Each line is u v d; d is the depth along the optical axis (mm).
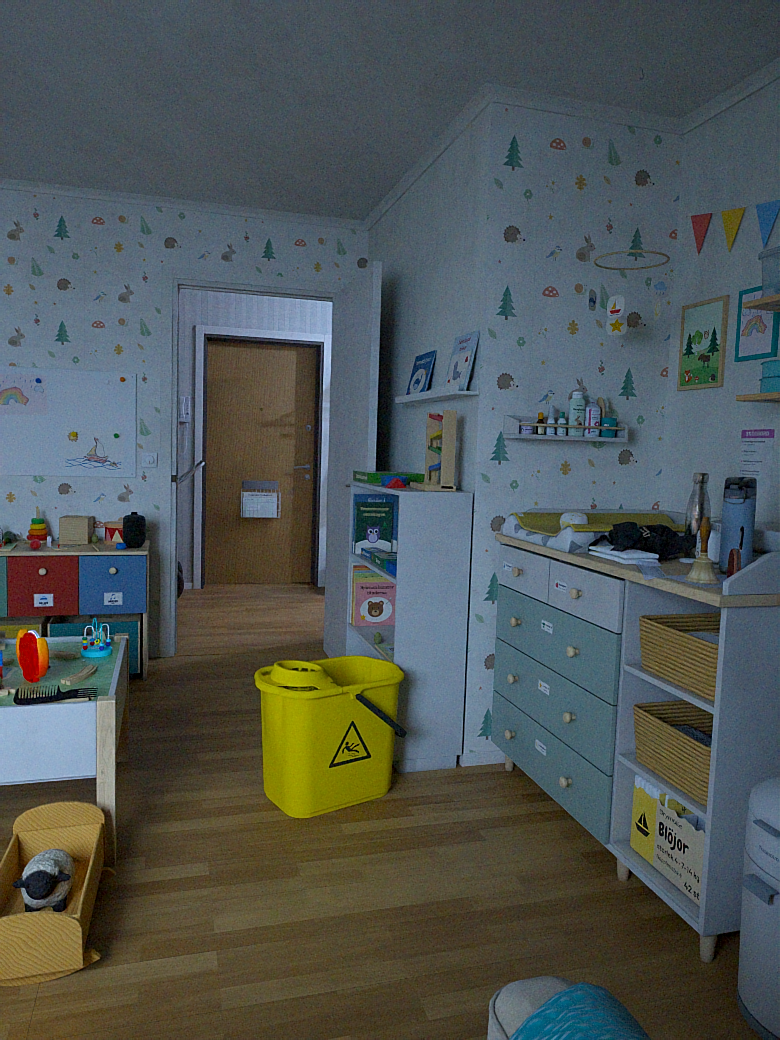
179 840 2285
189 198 3980
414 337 3507
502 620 2787
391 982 1707
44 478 3974
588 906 2019
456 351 2936
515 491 2851
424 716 2816
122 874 2096
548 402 2854
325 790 2463
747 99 2586
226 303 6088
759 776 1765
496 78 2596
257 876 2108
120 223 3962
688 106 2755
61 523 3857
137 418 4075
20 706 2031
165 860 2174
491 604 2867
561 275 2821
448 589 2796
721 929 1776
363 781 2549
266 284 4186
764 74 2479
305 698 2364
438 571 2778
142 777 2705
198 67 2588
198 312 6034
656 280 2455
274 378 6383
